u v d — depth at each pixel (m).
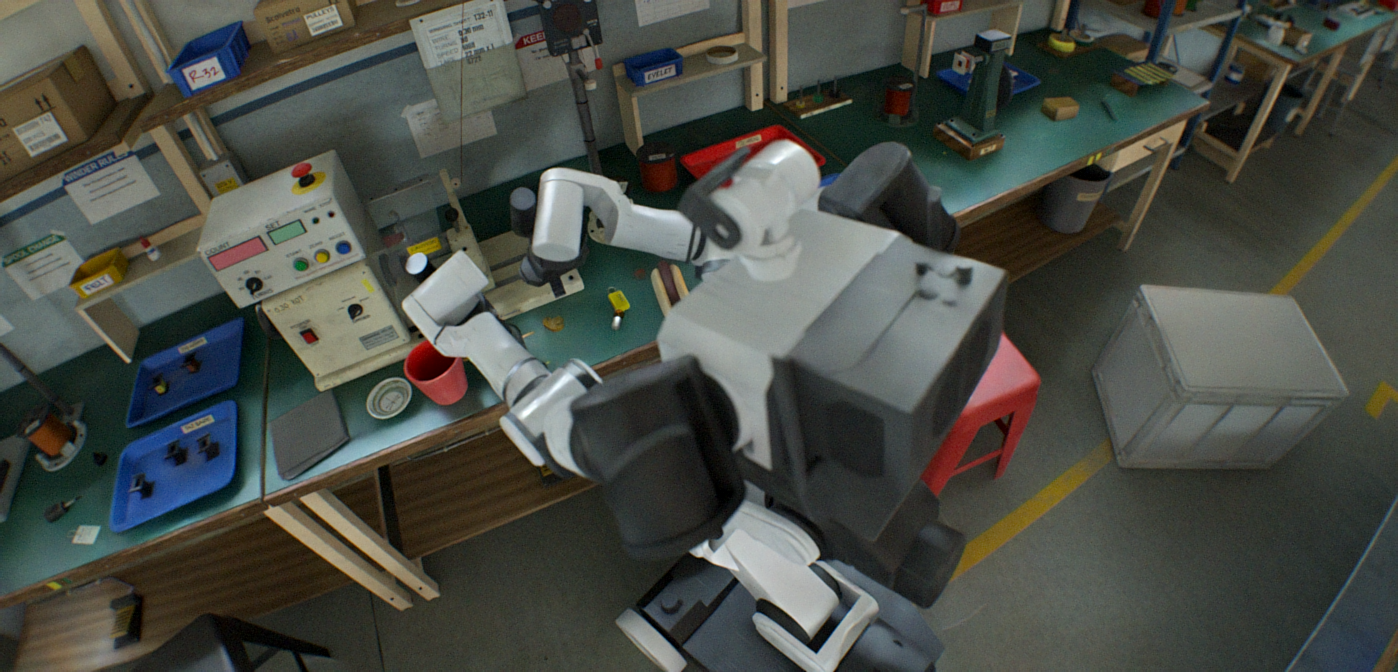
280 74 0.966
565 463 0.648
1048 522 1.525
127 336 1.254
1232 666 1.135
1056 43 1.988
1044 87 1.816
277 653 1.391
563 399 0.714
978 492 1.625
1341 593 1.045
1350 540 1.273
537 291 1.259
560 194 0.819
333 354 1.105
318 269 0.999
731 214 0.519
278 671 1.354
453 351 0.804
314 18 0.981
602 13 1.456
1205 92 2.353
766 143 1.644
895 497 0.509
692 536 0.467
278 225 0.913
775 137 1.659
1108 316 2.035
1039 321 2.056
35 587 0.803
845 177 0.728
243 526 1.558
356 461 1.014
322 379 1.125
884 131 1.656
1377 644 0.931
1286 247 2.193
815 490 0.609
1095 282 2.164
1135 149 1.682
